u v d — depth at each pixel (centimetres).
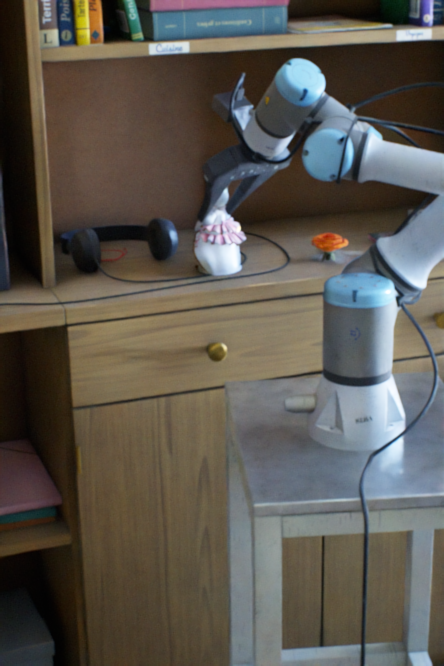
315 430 155.9
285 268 186.8
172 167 205.9
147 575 189.0
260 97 207.2
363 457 151.4
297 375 187.3
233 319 179.8
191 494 187.0
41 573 220.9
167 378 179.3
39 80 169.4
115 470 181.2
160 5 173.7
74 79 195.6
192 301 176.6
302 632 202.7
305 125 156.7
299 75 155.5
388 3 197.1
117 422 178.8
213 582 193.5
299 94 154.7
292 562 197.4
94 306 171.7
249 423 162.0
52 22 169.8
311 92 155.0
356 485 144.2
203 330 178.8
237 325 180.4
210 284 179.6
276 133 161.4
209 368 181.1
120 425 179.1
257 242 201.4
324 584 201.1
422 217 158.4
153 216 207.5
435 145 221.4
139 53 173.5
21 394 209.8
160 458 183.1
